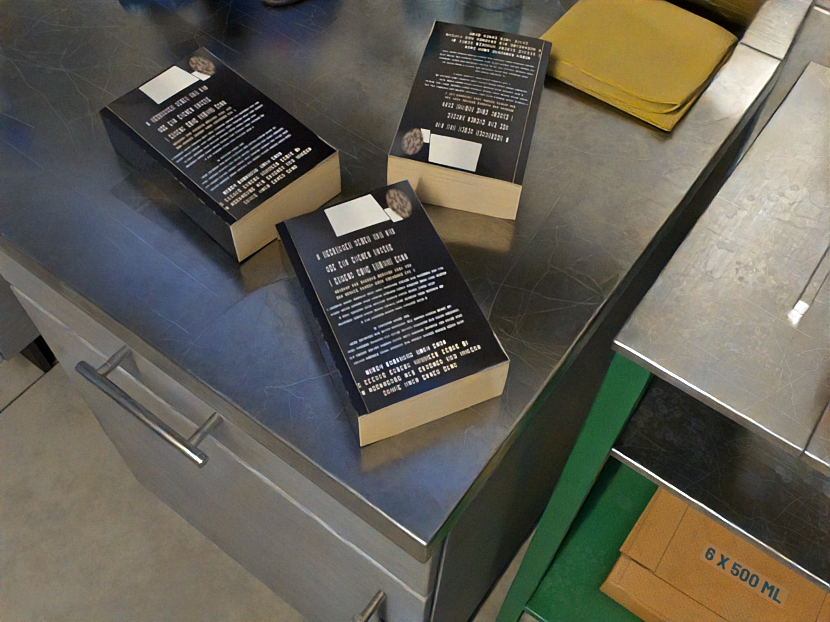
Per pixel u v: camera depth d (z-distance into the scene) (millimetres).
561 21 785
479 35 719
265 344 592
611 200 677
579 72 751
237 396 568
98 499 1404
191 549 1360
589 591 1158
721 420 722
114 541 1364
